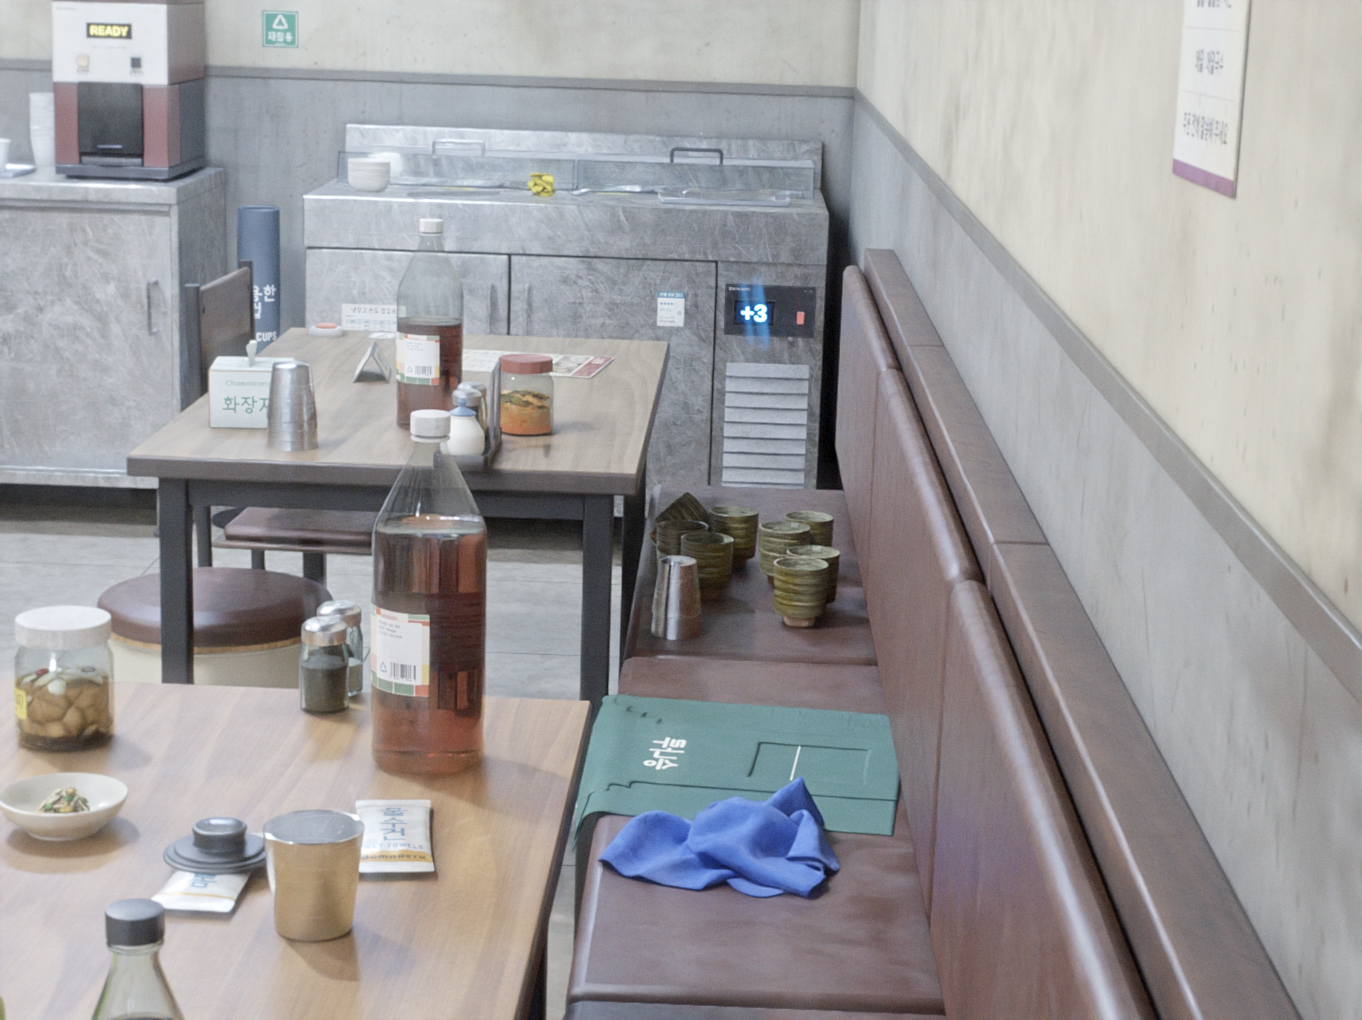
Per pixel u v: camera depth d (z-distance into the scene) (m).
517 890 1.839
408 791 2.048
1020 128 2.600
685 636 3.537
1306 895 1.226
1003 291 2.677
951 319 3.288
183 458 3.360
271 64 6.204
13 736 2.156
